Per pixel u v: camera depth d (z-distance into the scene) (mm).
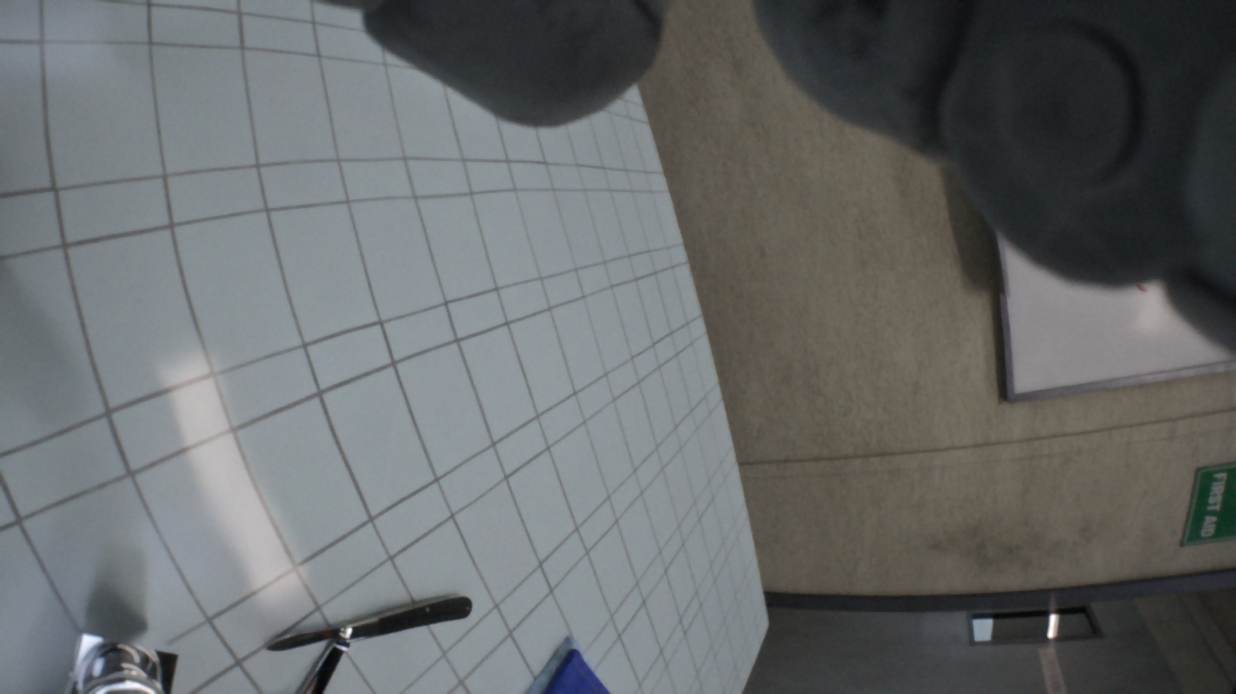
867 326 835
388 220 277
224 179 187
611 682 392
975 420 769
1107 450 634
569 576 372
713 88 837
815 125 770
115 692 66
